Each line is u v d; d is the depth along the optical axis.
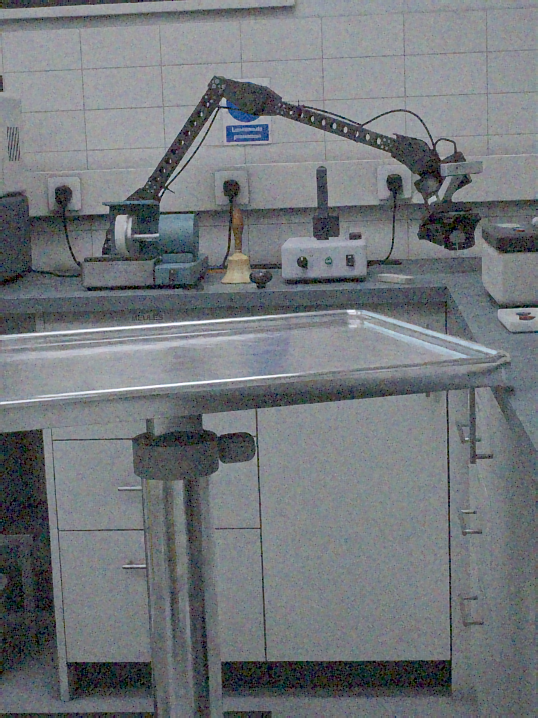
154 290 2.724
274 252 3.254
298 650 2.784
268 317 1.885
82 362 1.628
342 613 2.763
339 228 2.909
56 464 2.758
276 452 2.716
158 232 2.777
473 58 3.140
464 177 2.829
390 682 2.853
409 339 1.717
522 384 1.517
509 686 1.890
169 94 3.210
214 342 1.757
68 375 1.535
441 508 2.709
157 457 1.575
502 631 1.981
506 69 3.138
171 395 1.352
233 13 3.174
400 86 3.164
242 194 3.184
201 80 3.198
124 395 1.338
